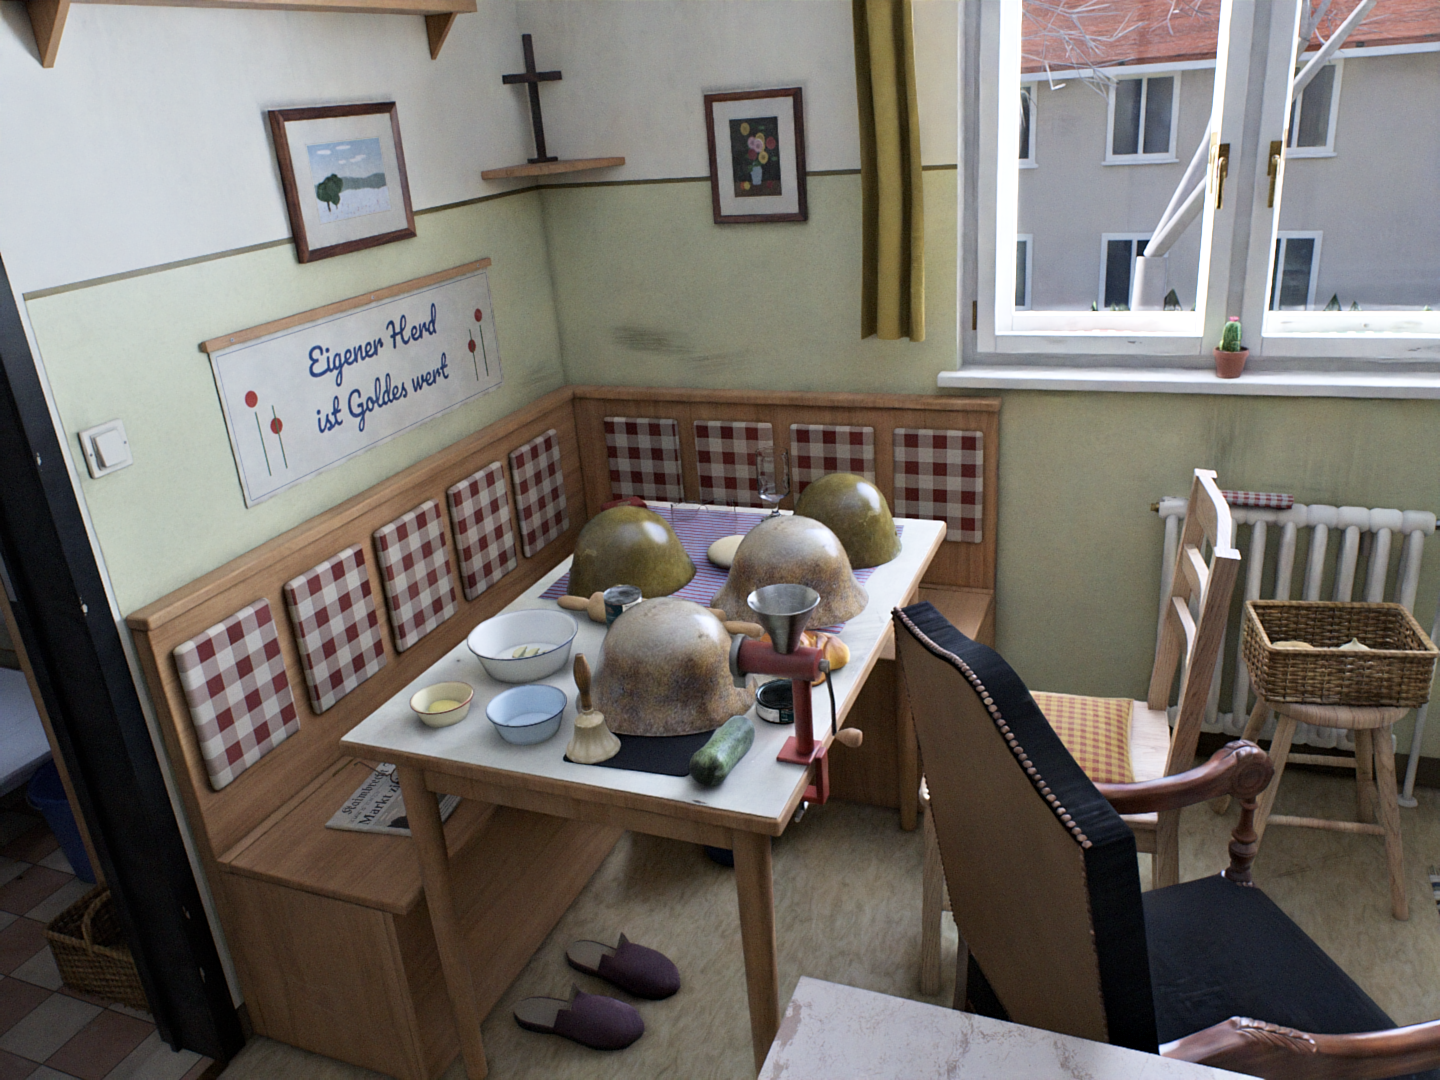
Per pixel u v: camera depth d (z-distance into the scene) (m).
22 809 3.033
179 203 1.917
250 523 2.117
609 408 3.074
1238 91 2.315
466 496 2.645
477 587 2.716
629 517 2.165
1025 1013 1.455
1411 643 2.232
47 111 1.686
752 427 2.906
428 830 1.853
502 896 2.234
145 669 1.912
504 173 2.705
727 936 2.372
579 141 2.859
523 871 2.302
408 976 1.966
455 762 1.686
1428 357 2.366
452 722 1.777
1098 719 2.133
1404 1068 1.231
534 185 2.931
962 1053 1.011
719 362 2.942
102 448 1.798
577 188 2.909
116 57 1.786
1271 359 2.509
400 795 2.182
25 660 2.305
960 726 1.340
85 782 1.954
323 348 2.255
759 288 2.823
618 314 3.001
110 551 1.843
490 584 2.767
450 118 2.584
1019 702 1.204
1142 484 2.645
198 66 1.931
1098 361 2.652
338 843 2.065
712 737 1.607
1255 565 2.493
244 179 2.043
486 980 2.203
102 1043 2.229
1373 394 2.355
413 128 2.467
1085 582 2.789
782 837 2.667
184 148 1.918
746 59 2.623
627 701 1.709
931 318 2.686
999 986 1.562
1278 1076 1.193
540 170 2.705
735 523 2.499
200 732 1.971
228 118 1.999
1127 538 2.707
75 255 1.746
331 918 1.979
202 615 1.976
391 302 2.435
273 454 2.152
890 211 2.524
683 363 2.983
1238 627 2.686
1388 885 2.360
